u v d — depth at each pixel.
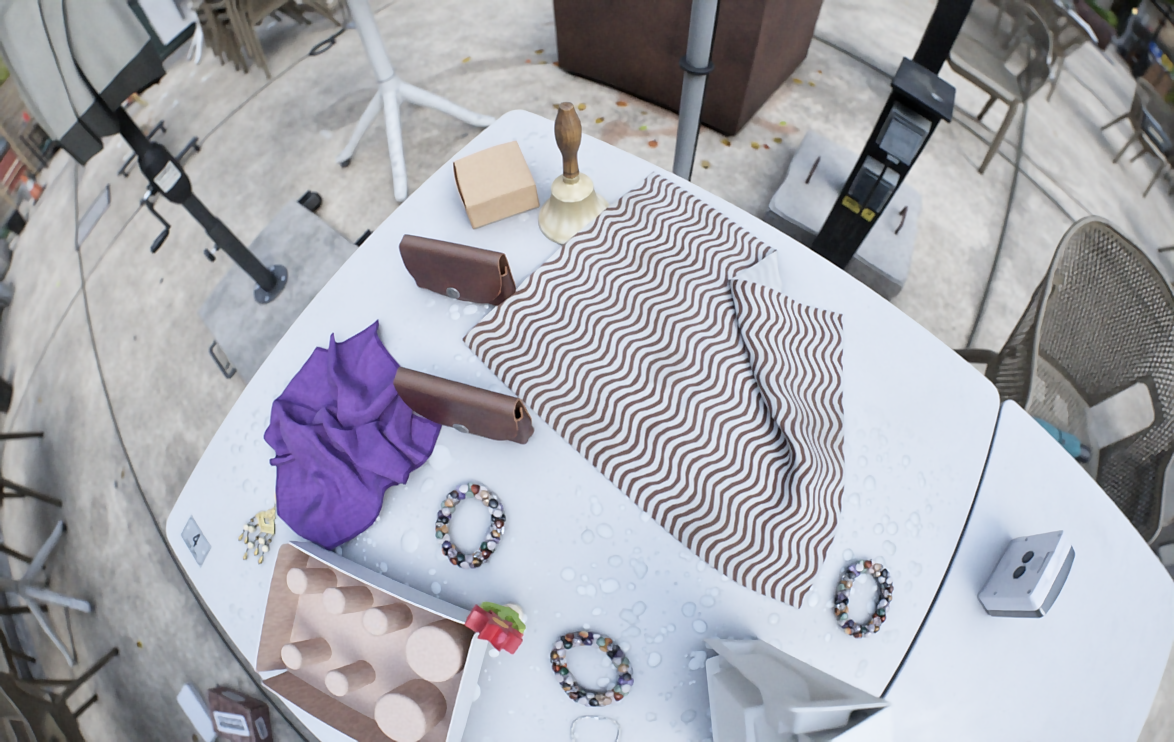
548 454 0.427
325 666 0.349
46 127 0.332
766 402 0.424
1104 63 3.079
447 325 0.475
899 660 0.344
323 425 0.397
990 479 0.402
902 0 2.298
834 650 0.355
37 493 0.915
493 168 0.498
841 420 0.428
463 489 0.403
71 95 0.321
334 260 1.306
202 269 1.441
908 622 0.357
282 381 0.457
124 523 1.067
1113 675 0.273
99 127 0.431
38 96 0.246
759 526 0.398
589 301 0.479
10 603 0.780
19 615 0.775
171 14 1.846
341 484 0.412
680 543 0.398
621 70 1.542
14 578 0.855
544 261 0.499
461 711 0.314
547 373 0.453
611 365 0.454
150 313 1.385
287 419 0.395
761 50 1.202
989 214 1.474
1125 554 0.340
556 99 1.651
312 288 1.273
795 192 1.310
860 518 0.398
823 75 1.752
